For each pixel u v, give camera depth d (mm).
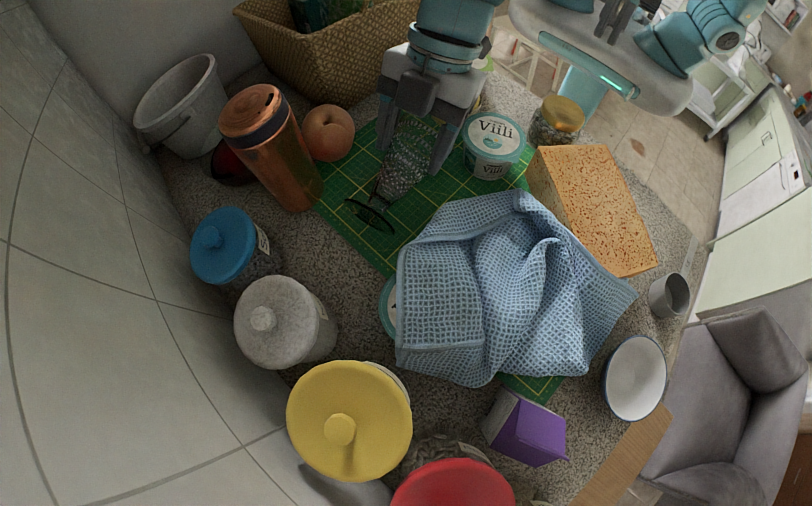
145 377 121
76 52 161
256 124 220
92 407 67
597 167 334
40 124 91
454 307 276
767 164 917
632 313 339
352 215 377
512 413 232
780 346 468
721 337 695
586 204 316
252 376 255
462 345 267
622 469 472
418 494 172
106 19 173
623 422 290
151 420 101
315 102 442
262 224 377
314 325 242
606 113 1667
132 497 53
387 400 197
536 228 370
